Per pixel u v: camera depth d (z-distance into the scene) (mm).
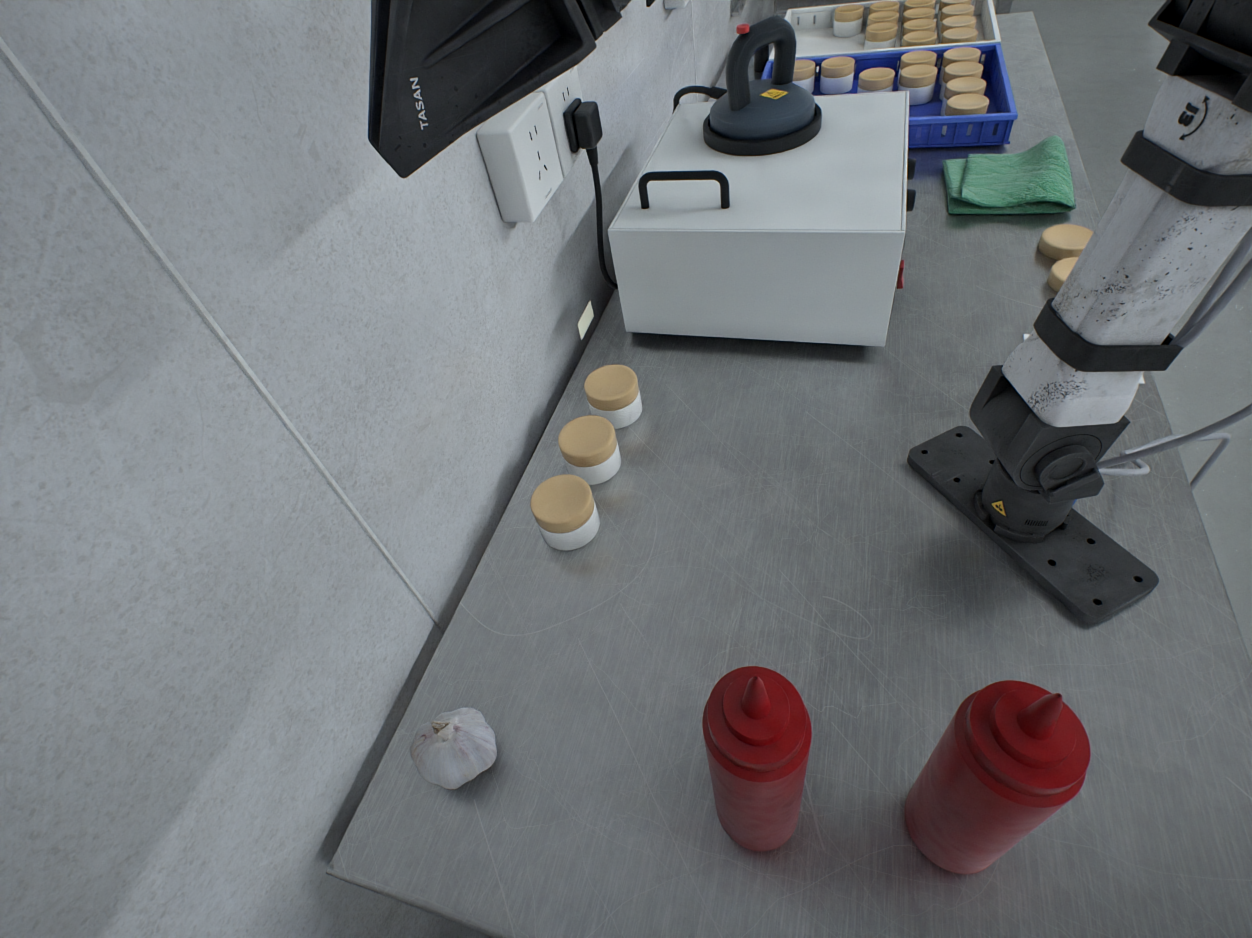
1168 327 389
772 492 620
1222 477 1394
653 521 618
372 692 521
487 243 609
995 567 534
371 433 485
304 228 405
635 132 967
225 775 395
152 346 324
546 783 474
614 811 455
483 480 652
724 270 700
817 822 432
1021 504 511
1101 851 399
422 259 519
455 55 213
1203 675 456
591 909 419
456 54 213
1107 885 388
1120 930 374
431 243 528
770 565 567
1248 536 1298
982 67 1070
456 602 628
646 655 529
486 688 531
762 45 733
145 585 334
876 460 626
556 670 532
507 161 579
